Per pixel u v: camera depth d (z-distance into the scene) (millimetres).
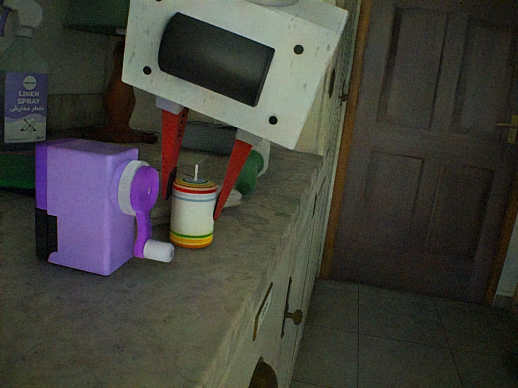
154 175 319
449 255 2389
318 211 1307
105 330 249
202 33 259
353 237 2443
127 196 297
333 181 2394
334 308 2181
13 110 648
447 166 2290
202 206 381
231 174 355
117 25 755
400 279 2450
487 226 2310
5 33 741
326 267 2490
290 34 257
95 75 1069
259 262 381
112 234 310
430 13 2144
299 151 1064
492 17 2087
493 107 2183
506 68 2132
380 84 2250
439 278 2413
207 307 294
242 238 434
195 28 260
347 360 1751
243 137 323
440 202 2333
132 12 271
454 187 2301
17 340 223
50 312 256
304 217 805
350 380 1622
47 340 229
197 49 259
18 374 198
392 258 2433
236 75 262
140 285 310
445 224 2349
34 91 670
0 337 222
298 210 600
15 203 437
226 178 360
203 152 880
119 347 235
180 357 236
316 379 1606
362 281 2489
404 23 2169
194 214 380
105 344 236
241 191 580
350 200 2403
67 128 966
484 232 2319
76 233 308
